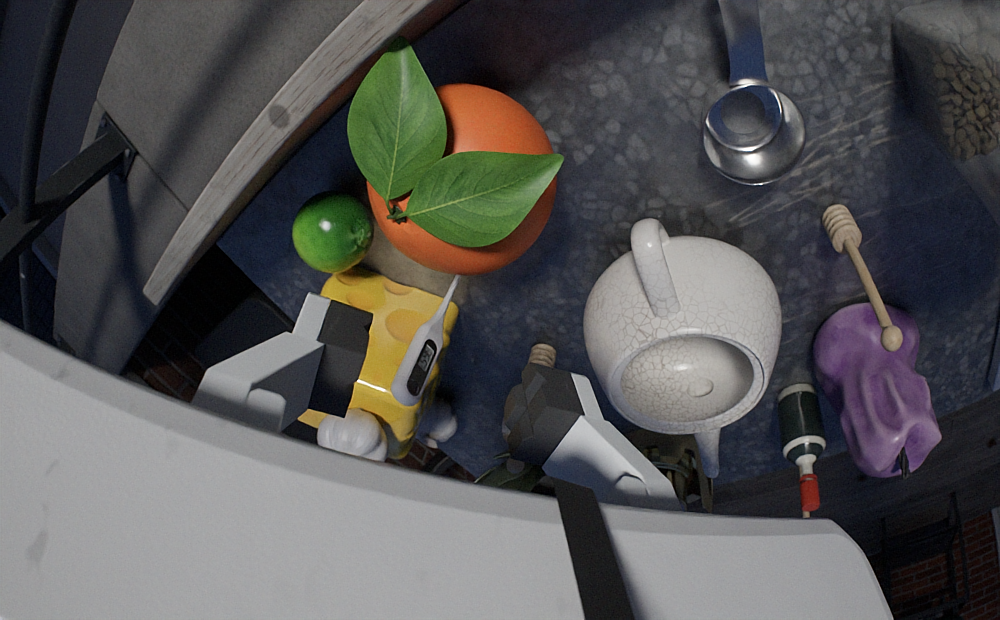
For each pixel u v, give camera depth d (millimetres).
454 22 239
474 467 561
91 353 994
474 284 366
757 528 80
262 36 359
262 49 368
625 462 95
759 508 2164
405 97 184
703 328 238
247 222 378
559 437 107
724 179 264
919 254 249
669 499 89
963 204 213
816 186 247
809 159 238
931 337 287
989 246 221
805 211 260
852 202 245
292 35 355
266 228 377
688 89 234
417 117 186
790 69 208
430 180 196
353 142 191
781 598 65
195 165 478
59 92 1364
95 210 582
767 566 71
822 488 1946
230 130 436
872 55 184
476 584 50
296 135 223
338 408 96
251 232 385
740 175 232
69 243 671
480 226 199
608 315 276
